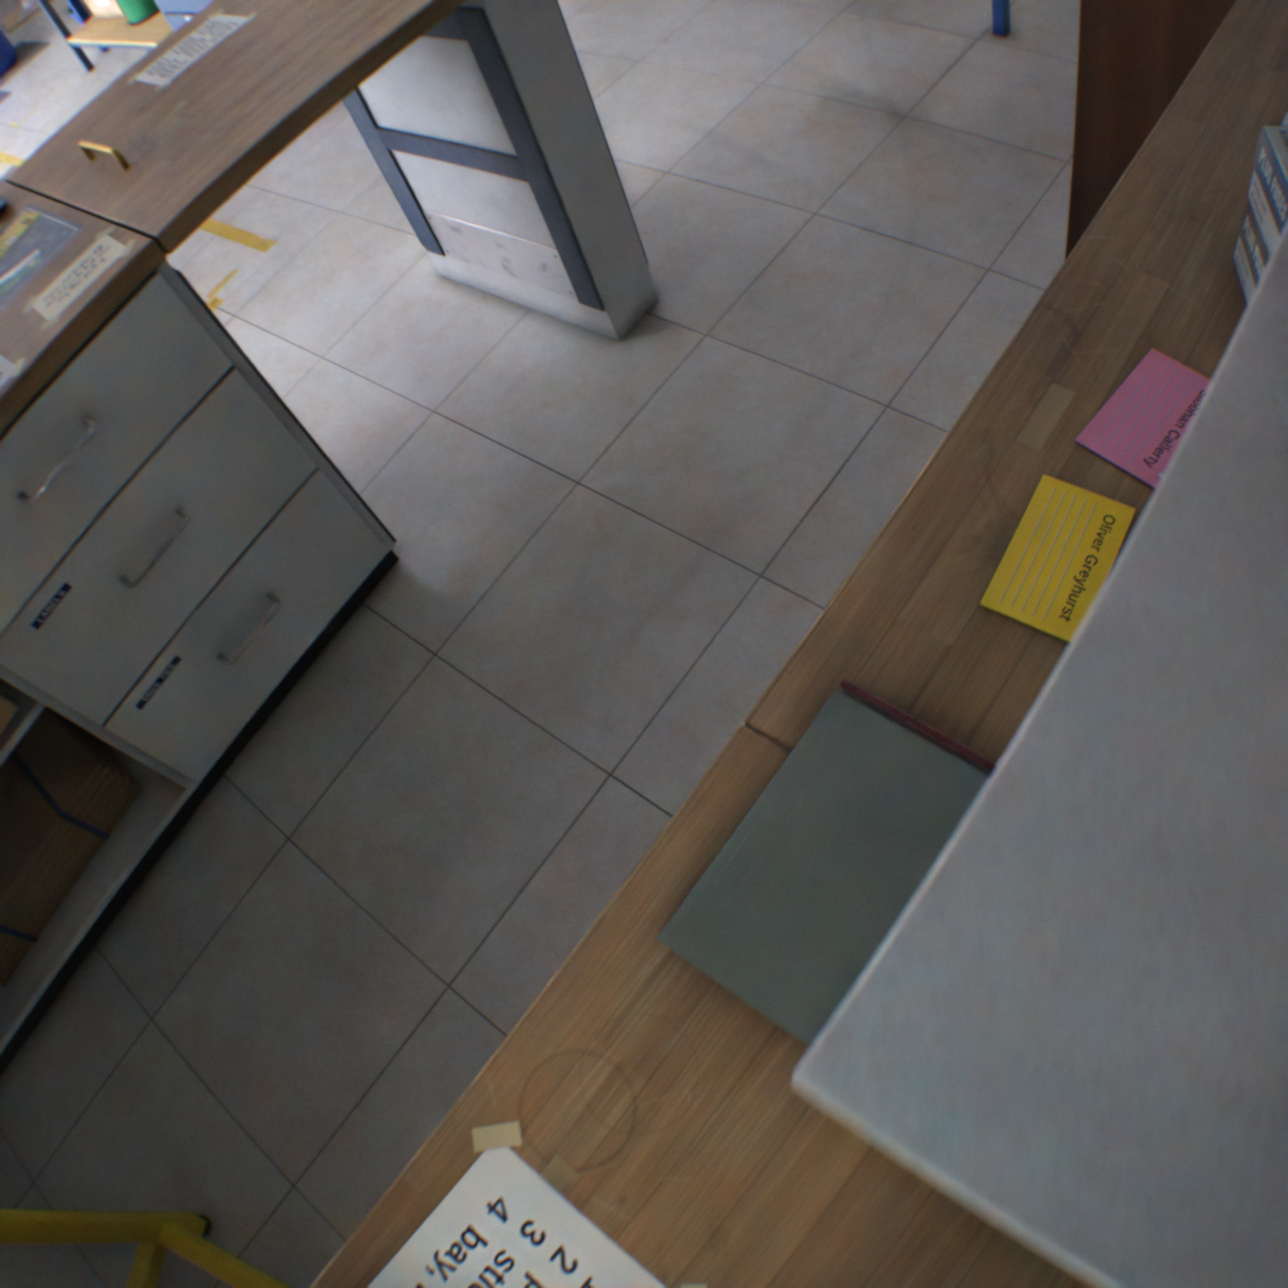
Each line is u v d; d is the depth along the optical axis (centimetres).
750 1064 59.5
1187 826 20.5
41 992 165.3
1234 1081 17.8
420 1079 153.2
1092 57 143.3
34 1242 111.2
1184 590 23.0
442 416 220.0
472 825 172.1
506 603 191.7
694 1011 61.9
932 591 71.3
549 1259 56.4
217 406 143.1
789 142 237.6
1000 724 65.5
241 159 125.1
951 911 21.1
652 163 246.0
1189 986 19.0
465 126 178.9
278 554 167.0
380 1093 153.5
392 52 134.4
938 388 190.6
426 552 202.6
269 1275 142.4
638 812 165.8
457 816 173.6
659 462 198.4
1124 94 145.4
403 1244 58.7
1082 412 75.1
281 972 167.6
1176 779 21.0
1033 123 221.8
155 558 142.3
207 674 165.9
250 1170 151.7
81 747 170.1
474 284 236.9
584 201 186.4
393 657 192.6
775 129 241.5
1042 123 221.1
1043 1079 19.0
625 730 173.3
